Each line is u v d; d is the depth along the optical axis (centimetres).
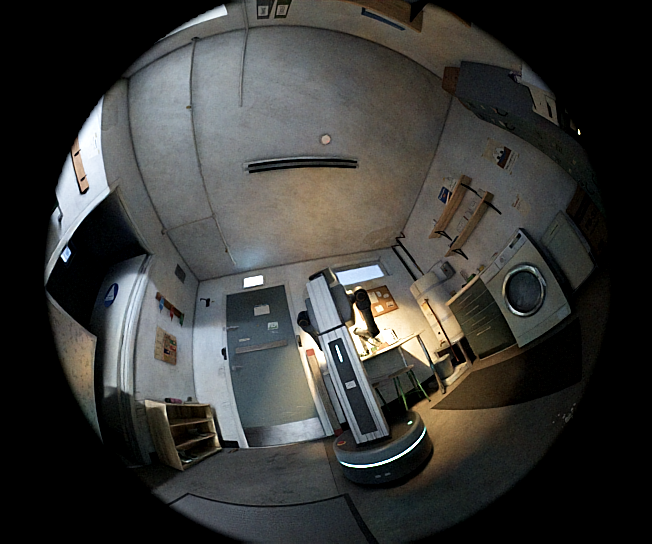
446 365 136.4
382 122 122.4
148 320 83.5
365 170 168.9
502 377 53.7
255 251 212.4
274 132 108.7
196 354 144.0
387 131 132.1
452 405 71.7
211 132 83.6
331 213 206.3
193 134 72.4
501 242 112.3
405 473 26.4
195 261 182.0
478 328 118.5
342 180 172.5
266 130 104.5
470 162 119.0
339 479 37.4
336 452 46.6
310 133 119.8
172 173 90.7
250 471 43.8
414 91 89.2
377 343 188.7
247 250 205.9
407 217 255.2
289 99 86.6
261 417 117.2
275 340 178.2
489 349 101.4
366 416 54.4
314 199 182.3
